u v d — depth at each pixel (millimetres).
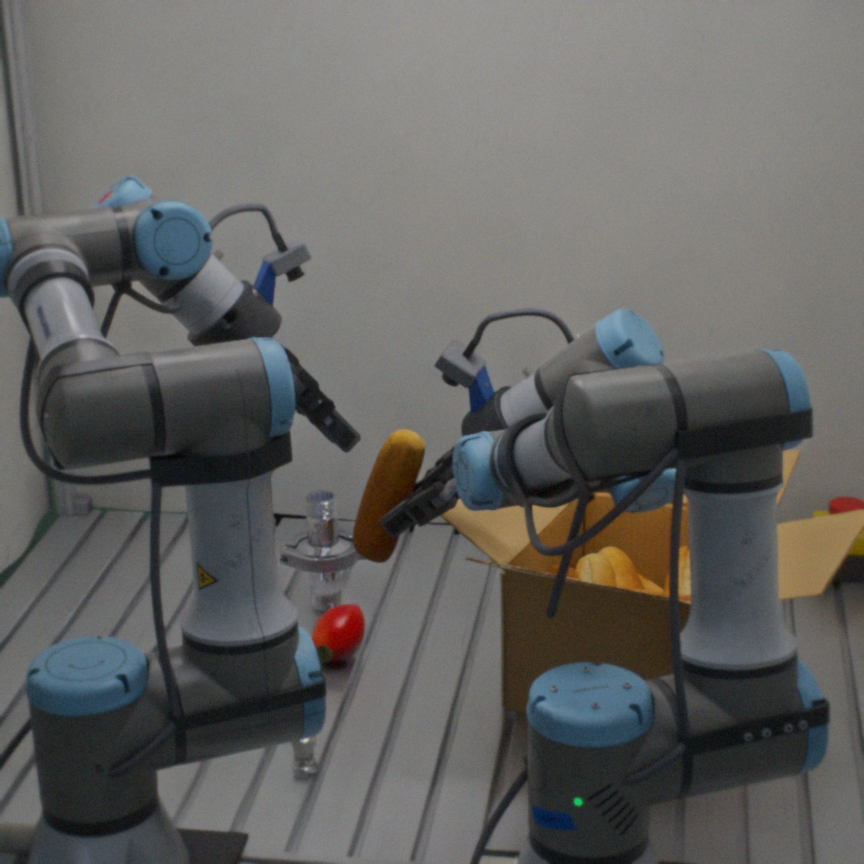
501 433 1436
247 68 1980
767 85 1905
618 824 1291
